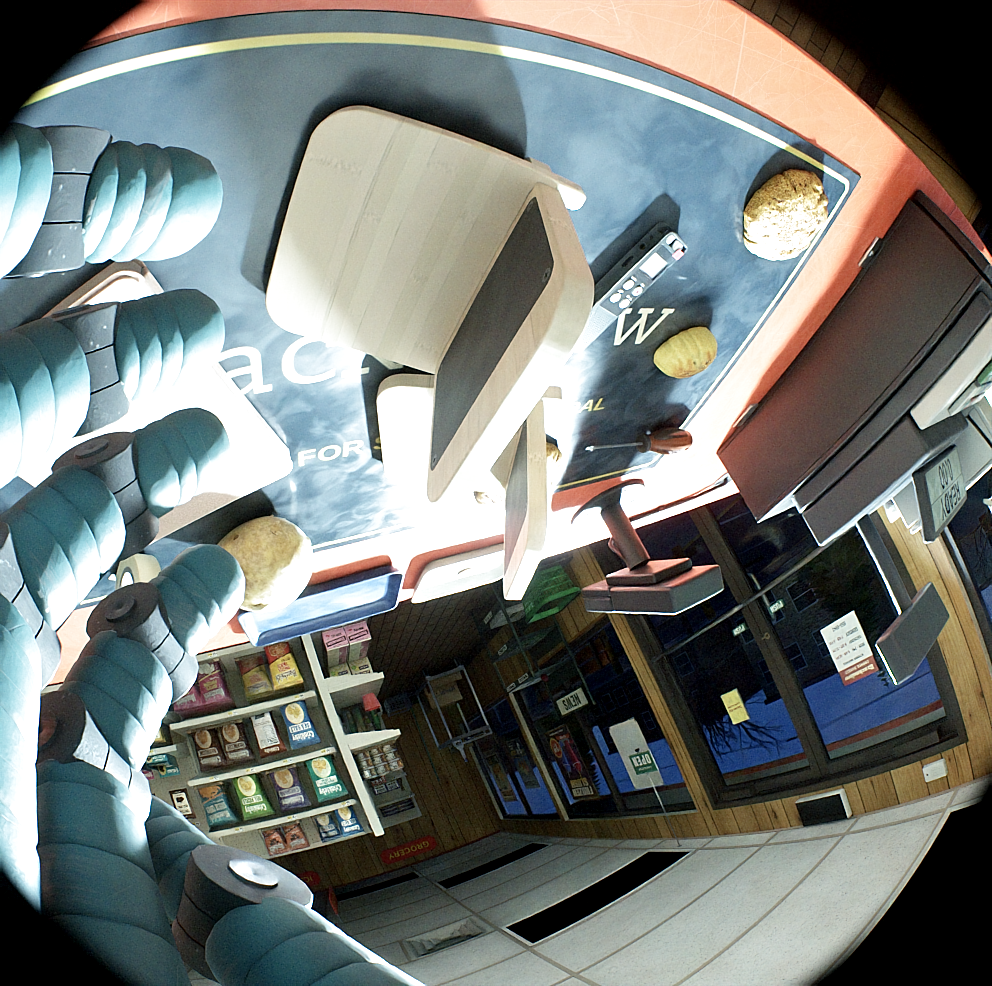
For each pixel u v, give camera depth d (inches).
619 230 10.33
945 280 11.53
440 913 133.96
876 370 15.76
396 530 18.57
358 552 19.04
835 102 7.71
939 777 48.58
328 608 22.24
